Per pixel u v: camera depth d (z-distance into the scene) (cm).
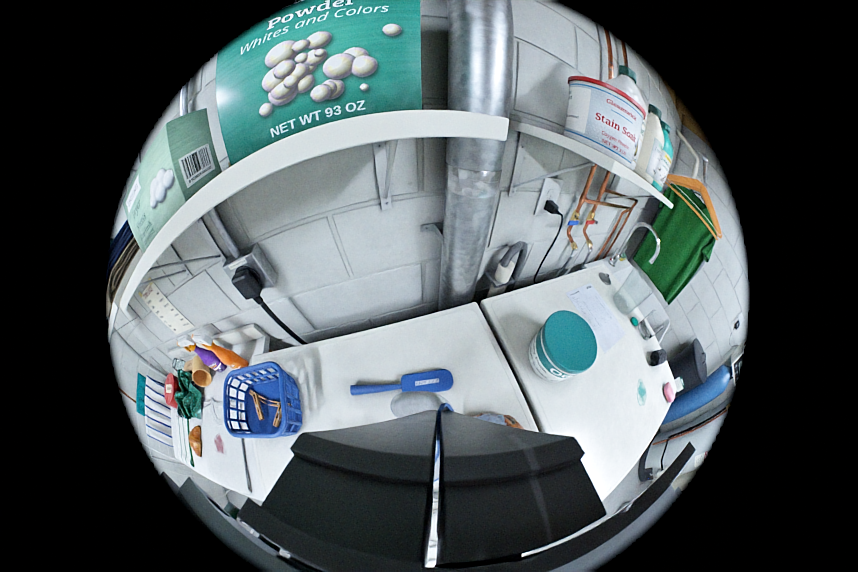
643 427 23.6
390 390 38.2
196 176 6.9
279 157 7.4
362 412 35.9
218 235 26.3
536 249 66.5
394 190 37.0
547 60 14.2
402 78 10.1
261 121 8.2
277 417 31.0
